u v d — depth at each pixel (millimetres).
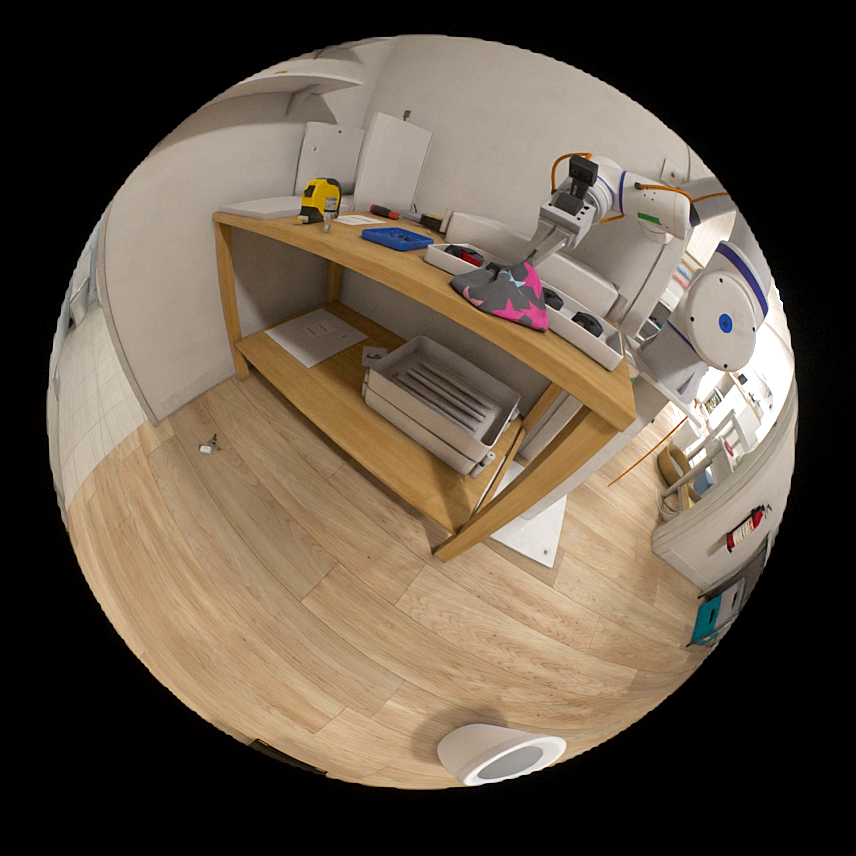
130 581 371
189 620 424
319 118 555
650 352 460
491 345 1030
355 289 1268
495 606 734
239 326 910
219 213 527
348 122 657
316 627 576
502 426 778
